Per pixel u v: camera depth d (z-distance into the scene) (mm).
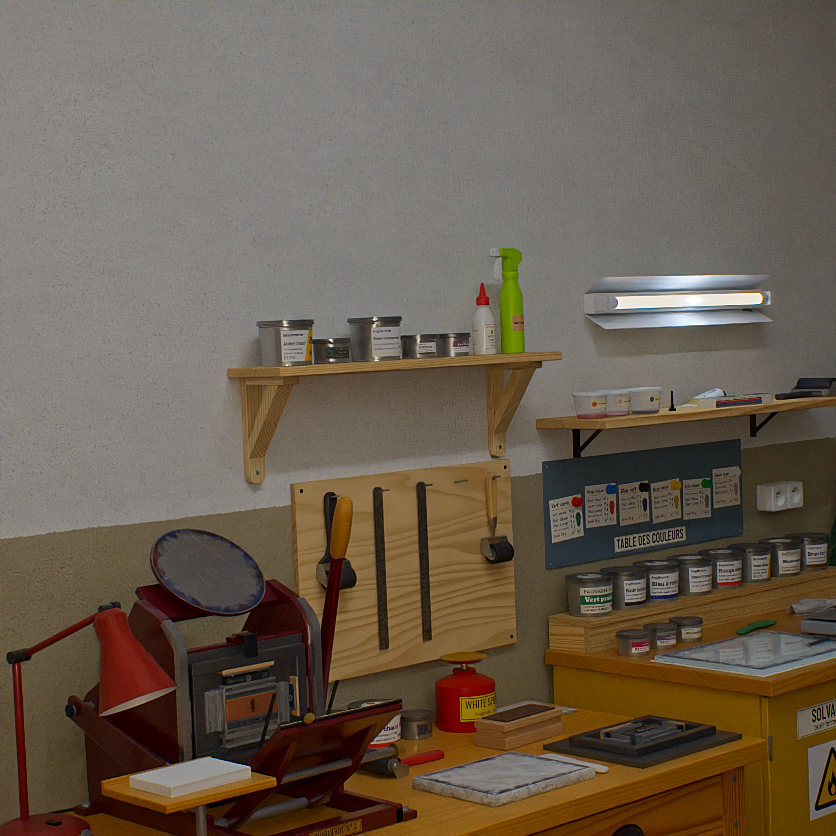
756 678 3593
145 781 2693
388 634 3674
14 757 3110
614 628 3980
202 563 3131
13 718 3108
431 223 3776
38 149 3134
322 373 3368
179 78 3337
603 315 4134
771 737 3584
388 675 3702
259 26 3463
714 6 4423
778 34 4603
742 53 4501
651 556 4272
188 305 3354
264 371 3332
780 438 4619
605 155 4150
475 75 3862
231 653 3046
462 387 3841
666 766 3321
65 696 3179
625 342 4202
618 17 4178
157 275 3306
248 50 3445
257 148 3462
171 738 2976
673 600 4142
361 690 3652
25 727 3124
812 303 4711
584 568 4110
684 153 4346
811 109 4704
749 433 4530
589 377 4117
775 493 4526
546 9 4012
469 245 3853
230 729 3020
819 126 4729
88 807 3139
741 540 4510
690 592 4208
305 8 3540
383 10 3680
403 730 3627
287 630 3182
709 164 4413
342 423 3613
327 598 3209
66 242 3174
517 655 3962
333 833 2914
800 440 4679
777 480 4612
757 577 4372
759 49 4549
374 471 3672
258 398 3448
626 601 4046
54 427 3160
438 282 3791
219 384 3404
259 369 3343
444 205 3802
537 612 4005
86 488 3206
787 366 4638
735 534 4487
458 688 3659
